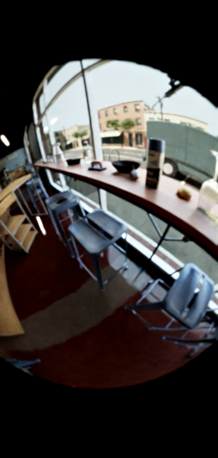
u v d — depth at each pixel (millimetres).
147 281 1022
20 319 667
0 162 5093
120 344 524
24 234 1429
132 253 1271
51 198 1071
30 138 2776
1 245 1621
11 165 6080
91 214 785
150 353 331
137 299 893
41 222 1997
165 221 342
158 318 667
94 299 956
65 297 980
